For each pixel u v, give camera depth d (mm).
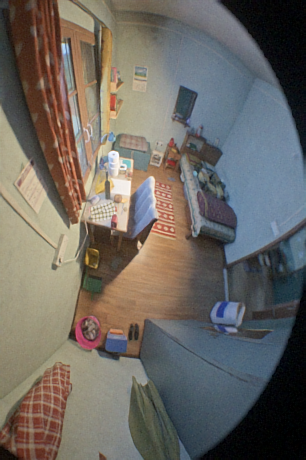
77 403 361
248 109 684
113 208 1249
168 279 1589
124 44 1059
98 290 1575
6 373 228
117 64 1368
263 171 647
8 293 344
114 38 937
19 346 364
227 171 1578
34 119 312
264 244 642
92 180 1450
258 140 644
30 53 142
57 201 723
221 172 1787
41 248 601
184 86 1277
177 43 772
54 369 432
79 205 971
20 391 250
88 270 1704
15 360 311
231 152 1393
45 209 602
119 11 616
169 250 1787
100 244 1877
